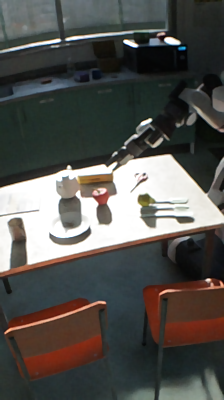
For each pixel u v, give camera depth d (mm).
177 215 1908
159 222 1911
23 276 2867
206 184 3448
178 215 1907
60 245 1862
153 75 3112
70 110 3213
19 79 3337
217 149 3887
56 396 2241
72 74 3239
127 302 2624
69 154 3548
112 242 1842
